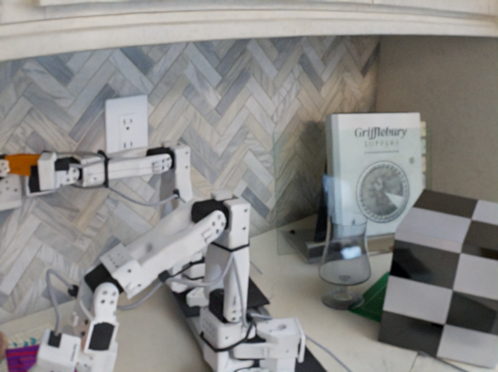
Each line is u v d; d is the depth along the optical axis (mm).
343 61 1278
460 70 1219
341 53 1265
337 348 853
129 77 916
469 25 998
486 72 1172
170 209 877
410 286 813
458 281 775
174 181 823
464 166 1265
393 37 1329
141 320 911
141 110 943
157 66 947
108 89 895
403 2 827
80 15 514
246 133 1129
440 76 1261
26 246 865
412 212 860
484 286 757
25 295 885
